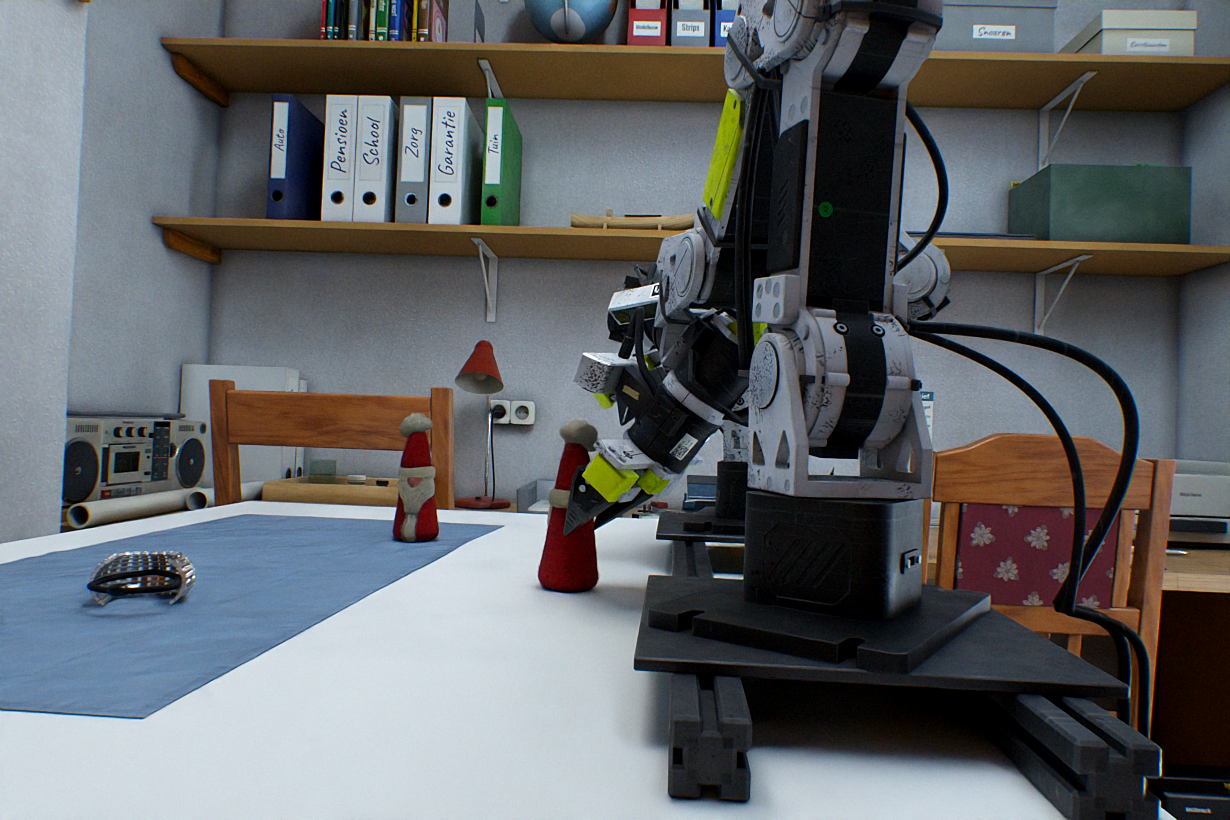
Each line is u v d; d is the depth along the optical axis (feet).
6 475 4.226
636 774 1.077
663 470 2.091
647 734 1.219
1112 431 7.475
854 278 1.502
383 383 7.749
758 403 1.525
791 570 1.413
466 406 7.713
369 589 2.157
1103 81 6.933
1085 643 7.435
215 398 4.535
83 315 6.073
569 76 7.229
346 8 7.159
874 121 1.492
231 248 7.778
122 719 1.201
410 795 0.993
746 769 1.006
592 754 1.137
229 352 7.815
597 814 0.963
